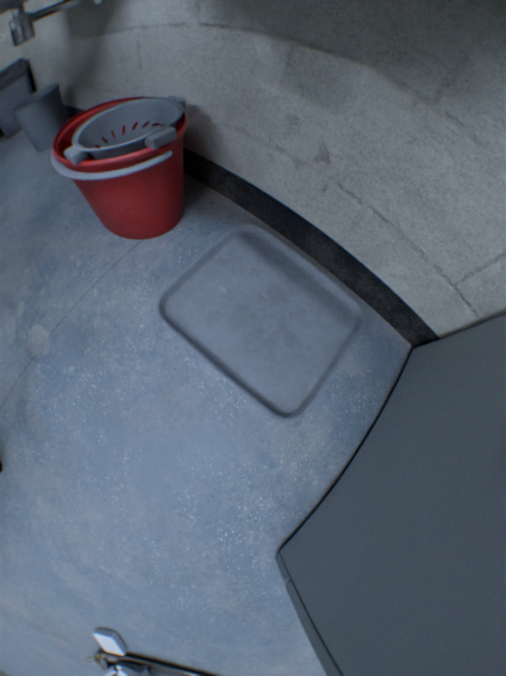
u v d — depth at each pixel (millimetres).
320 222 488
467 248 294
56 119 521
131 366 460
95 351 454
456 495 188
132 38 237
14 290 447
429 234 333
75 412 410
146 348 475
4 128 535
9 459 332
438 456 263
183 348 488
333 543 293
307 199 459
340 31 142
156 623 269
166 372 469
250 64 252
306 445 470
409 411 403
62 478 359
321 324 547
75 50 275
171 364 475
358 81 203
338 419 495
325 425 488
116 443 410
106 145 359
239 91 314
